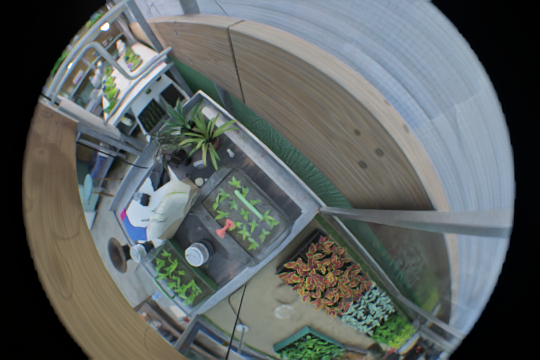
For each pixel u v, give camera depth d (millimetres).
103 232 1311
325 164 301
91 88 551
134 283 1247
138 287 1243
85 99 557
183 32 191
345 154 218
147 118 766
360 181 236
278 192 575
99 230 1312
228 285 543
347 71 122
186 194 436
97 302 57
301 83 165
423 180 111
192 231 558
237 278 547
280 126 325
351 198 314
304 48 125
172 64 409
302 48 125
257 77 220
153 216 382
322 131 221
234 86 314
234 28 133
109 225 1327
